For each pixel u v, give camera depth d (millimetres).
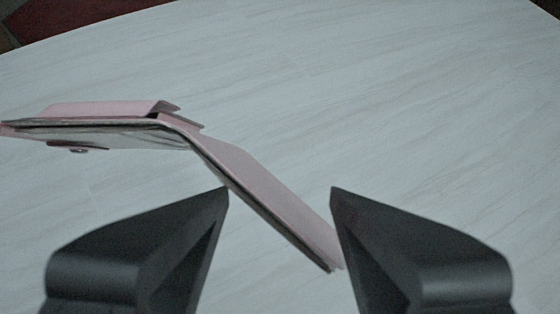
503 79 492
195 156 384
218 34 500
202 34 499
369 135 414
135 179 364
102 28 499
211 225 127
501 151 415
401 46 513
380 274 110
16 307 279
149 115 170
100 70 449
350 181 378
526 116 452
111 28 500
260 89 443
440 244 80
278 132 408
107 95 425
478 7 606
